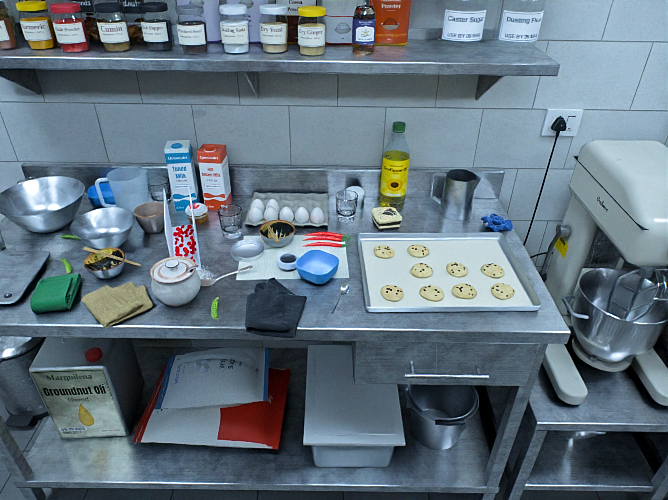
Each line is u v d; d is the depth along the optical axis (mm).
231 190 1692
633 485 1660
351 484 1598
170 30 1282
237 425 1655
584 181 1479
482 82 1459
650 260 1239
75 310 1218
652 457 1912
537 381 1567
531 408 1484
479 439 1738
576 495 1785
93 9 1301
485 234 1488
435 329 1178
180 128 1600
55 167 1648
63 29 1222
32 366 1535
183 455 1675
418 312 1226
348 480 1609
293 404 1850
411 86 1520
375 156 1649
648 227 1201
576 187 1527
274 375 1858
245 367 1705
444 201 1579
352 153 1644
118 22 1254
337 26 1334
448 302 1253
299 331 1179
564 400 1476
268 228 1445
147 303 1219
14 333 1189
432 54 1294
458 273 1332
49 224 1446
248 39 1355
